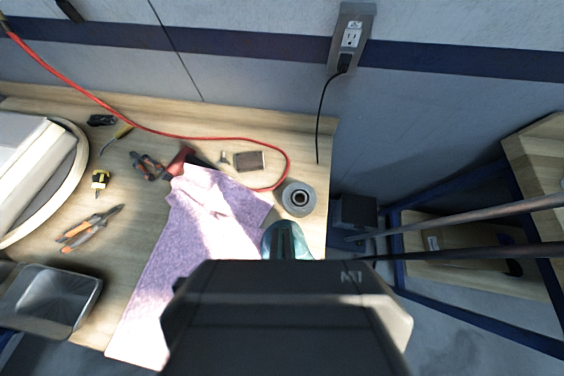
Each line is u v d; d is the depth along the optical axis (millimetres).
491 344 982
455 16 312
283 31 380
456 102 459
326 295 68
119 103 681
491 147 582
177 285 86
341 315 63
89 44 494
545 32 310
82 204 550
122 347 395
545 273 431
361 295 68
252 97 567
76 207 547
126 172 595
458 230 911
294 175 571
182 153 569
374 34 357
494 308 1050
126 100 656
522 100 425
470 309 1051
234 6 355
